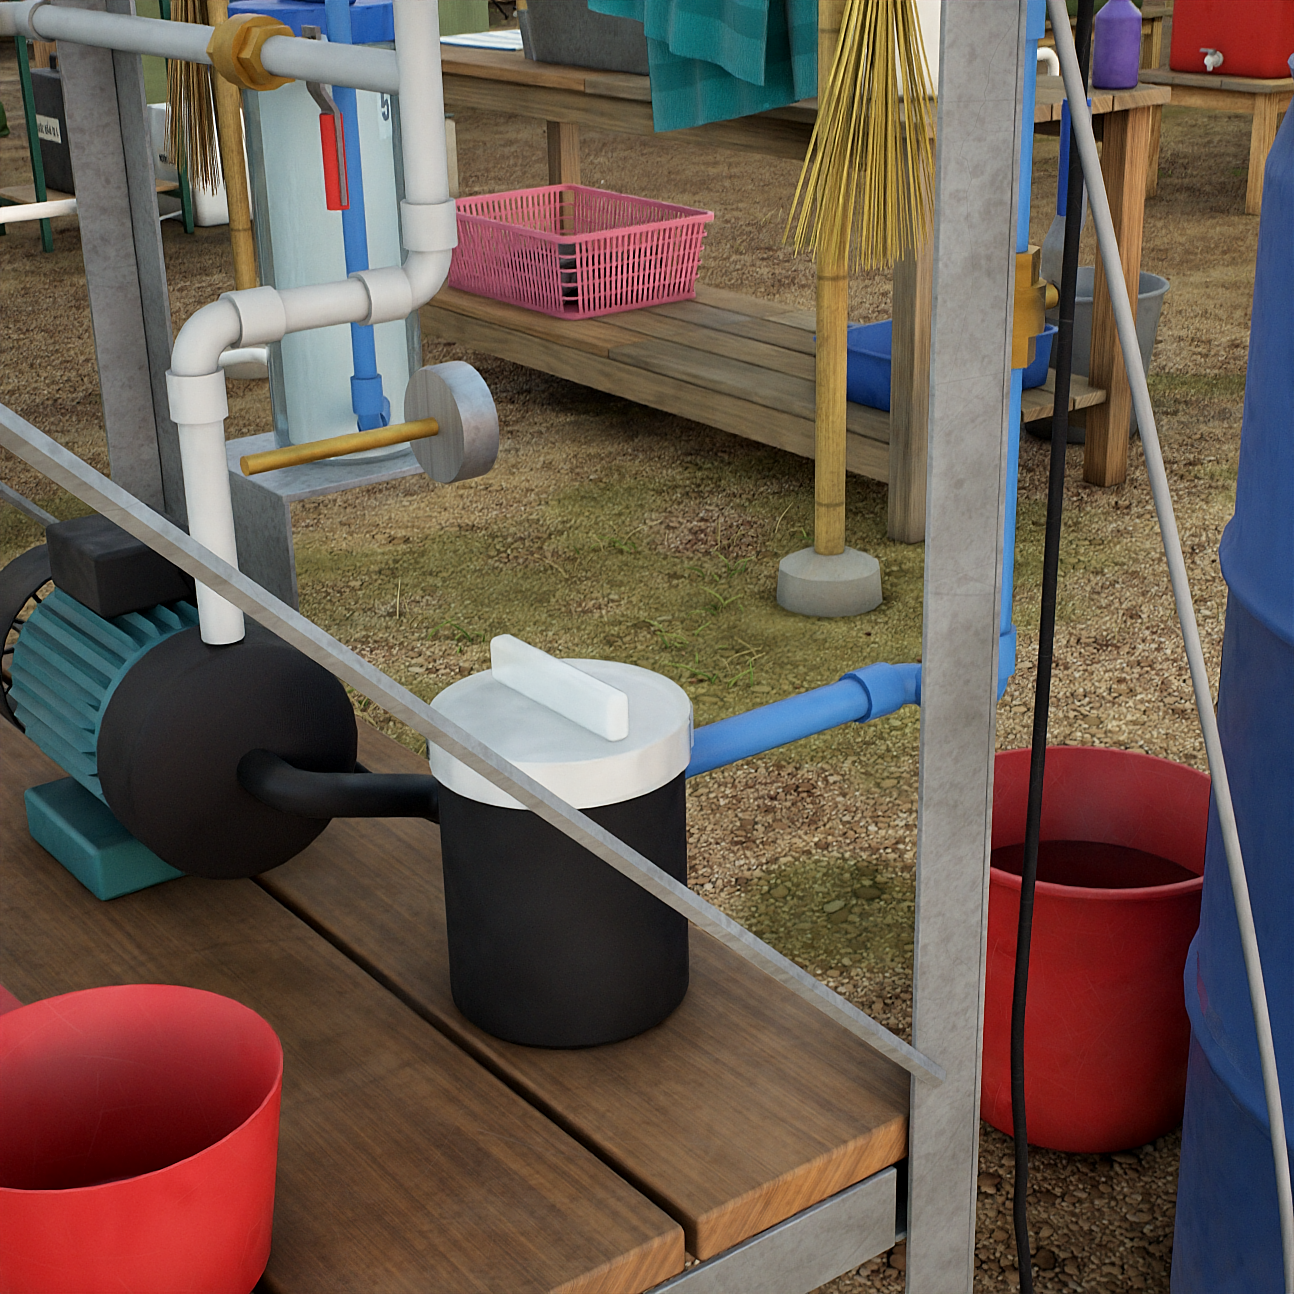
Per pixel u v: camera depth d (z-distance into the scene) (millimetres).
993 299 790
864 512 3389
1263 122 5663
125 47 1279
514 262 4090
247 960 1054
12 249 5752
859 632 2889
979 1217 1678
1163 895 1616
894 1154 915
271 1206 815
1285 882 1238
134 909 1108
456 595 3070
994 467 818
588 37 3695
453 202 1048
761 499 3468
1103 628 2880
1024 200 964
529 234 3994
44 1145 861
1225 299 4785
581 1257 829
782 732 1043
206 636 1042
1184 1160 1459
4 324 4865
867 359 3327
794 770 2475
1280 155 1193
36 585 1171
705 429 3877
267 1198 804
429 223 1040
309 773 1031
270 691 1050
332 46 1081
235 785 1053
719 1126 910
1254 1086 1299
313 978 1036
